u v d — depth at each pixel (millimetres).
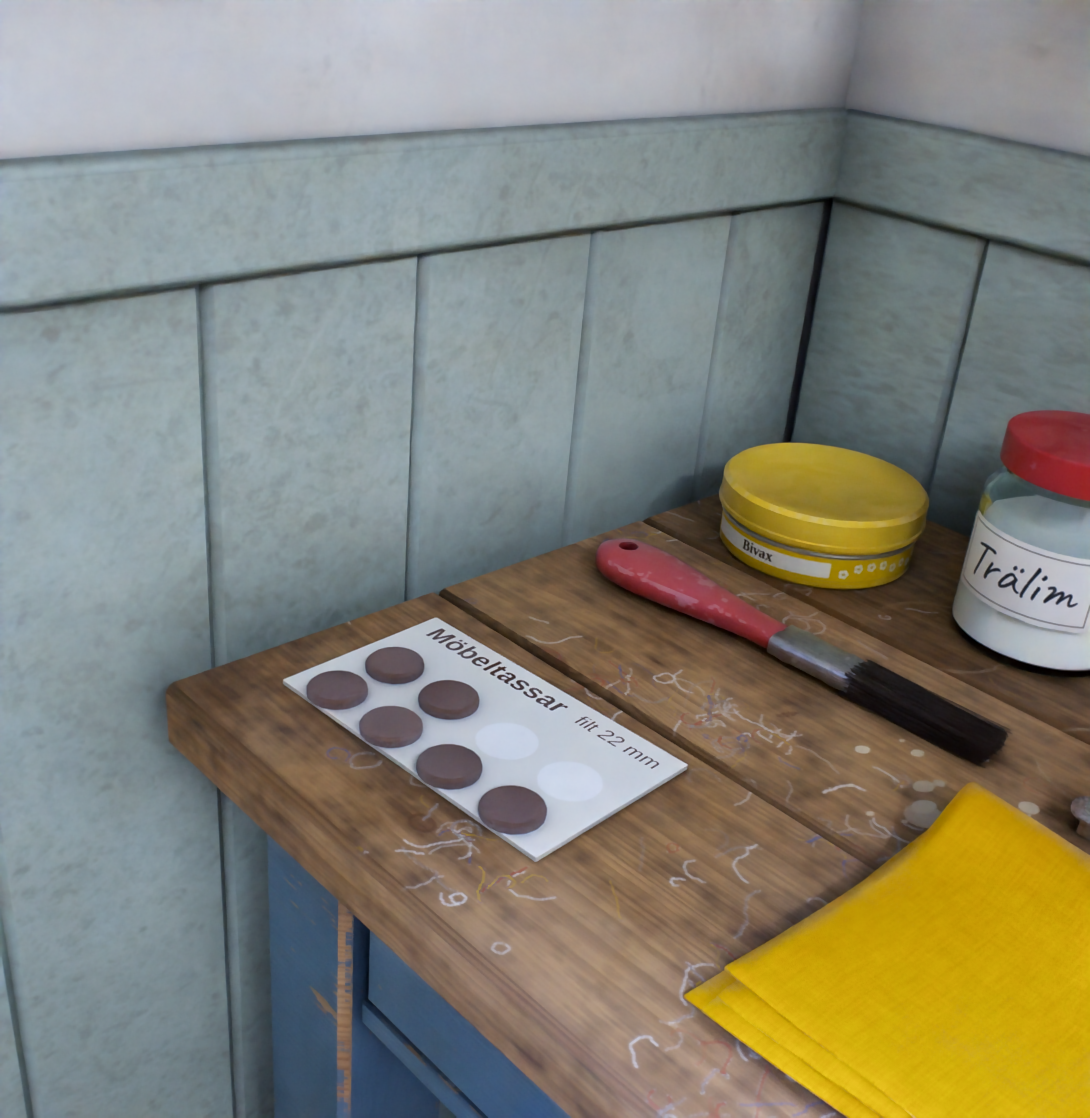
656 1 533
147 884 533
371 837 404
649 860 404
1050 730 489
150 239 413
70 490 438
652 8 533
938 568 607
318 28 433
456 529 576
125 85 396
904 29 613
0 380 406
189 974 571
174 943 557
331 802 417
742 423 695
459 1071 451
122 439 444
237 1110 636
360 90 454
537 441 590
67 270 398
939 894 389
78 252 398
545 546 623
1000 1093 323
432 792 426
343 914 472
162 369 444
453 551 580
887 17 618
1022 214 586
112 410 437
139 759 504
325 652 498
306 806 416
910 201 626
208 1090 610
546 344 569
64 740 477
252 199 432
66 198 389
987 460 643
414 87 469
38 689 461
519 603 545
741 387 682
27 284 391
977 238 615
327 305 481
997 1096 322
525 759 443
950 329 638
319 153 444
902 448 677
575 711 471
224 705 461
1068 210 571
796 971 356
